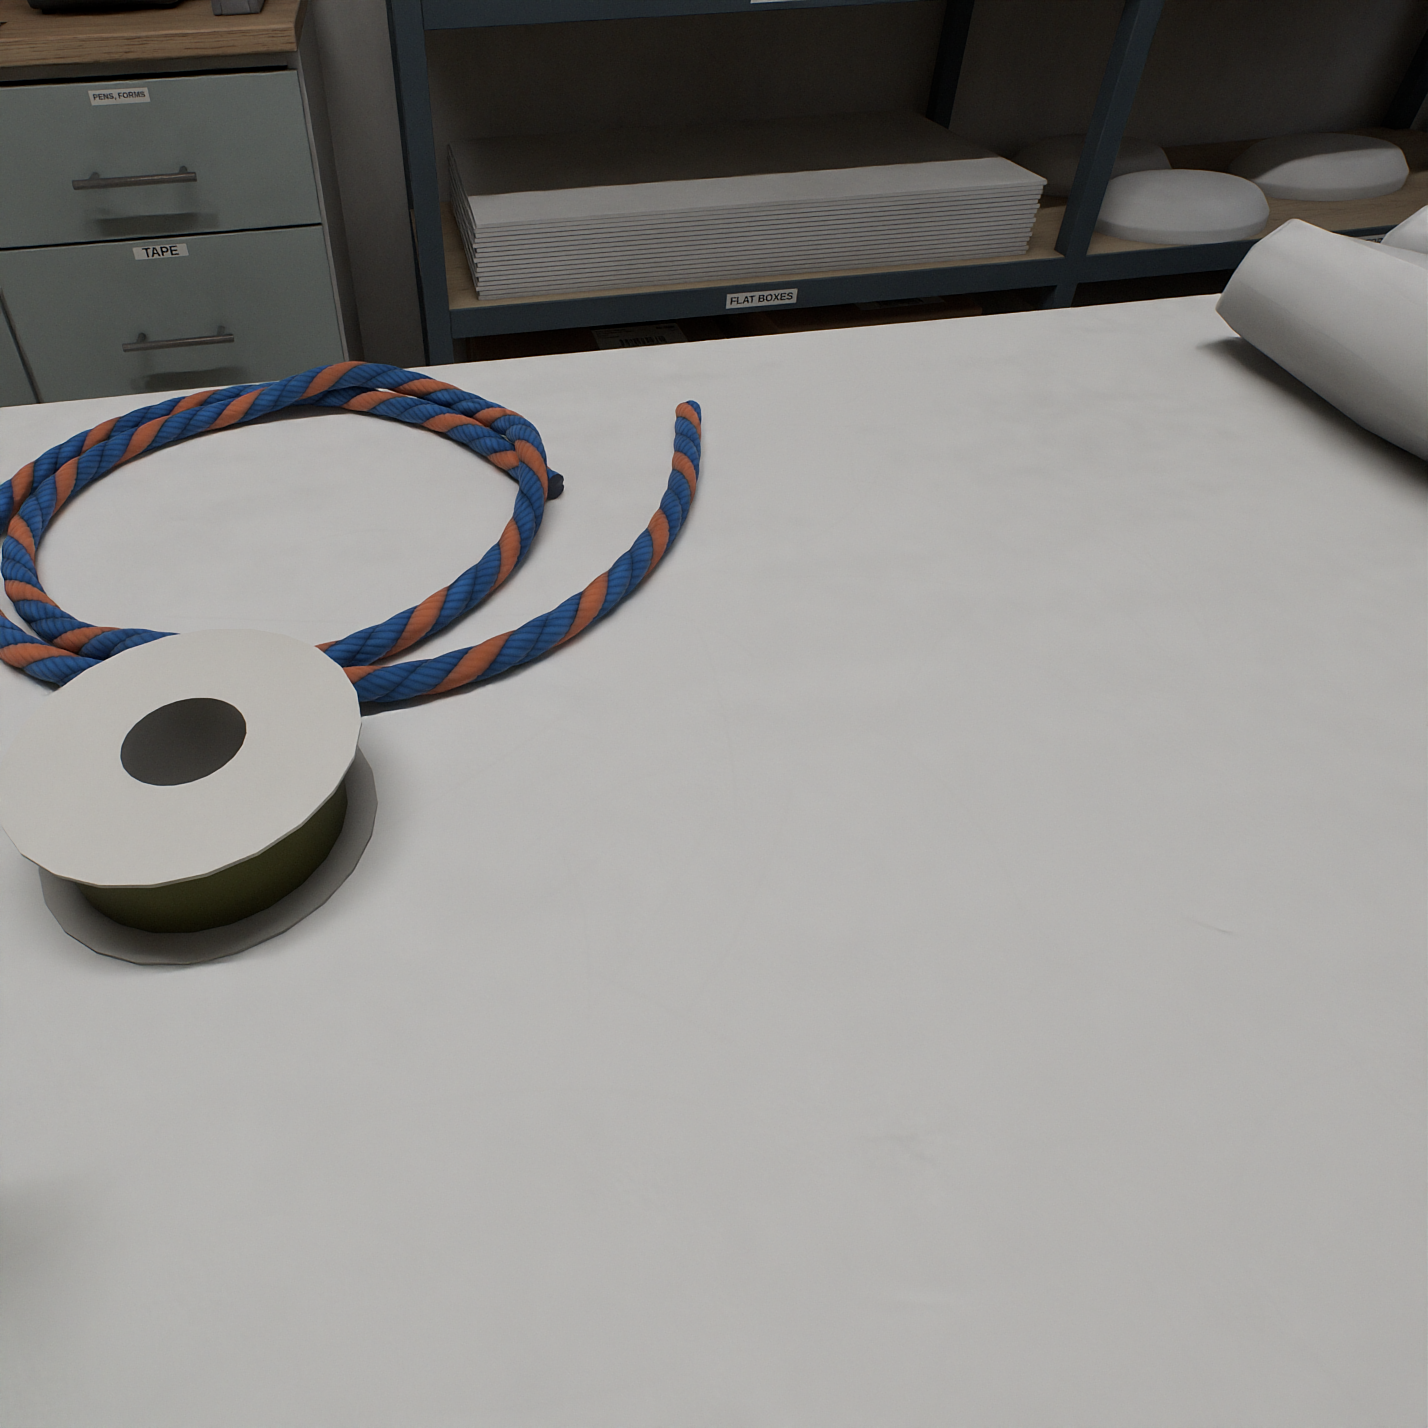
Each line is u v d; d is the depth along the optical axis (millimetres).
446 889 228
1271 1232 169
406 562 329
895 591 309
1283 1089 188
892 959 211
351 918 223
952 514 342
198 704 241
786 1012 202
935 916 219
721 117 1878
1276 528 330
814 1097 189
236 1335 162
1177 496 347
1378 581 306
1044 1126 183
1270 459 364
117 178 1259
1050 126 1984
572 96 1816
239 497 363
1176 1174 177
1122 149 1796
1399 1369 155
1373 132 2039
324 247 1389
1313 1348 157
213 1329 162
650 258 1485
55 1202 178
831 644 291
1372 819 236
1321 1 1924
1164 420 389
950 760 254
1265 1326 159
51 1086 195
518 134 1841
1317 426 381
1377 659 279
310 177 1331
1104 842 233
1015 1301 162
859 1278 165
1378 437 373
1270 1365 156
